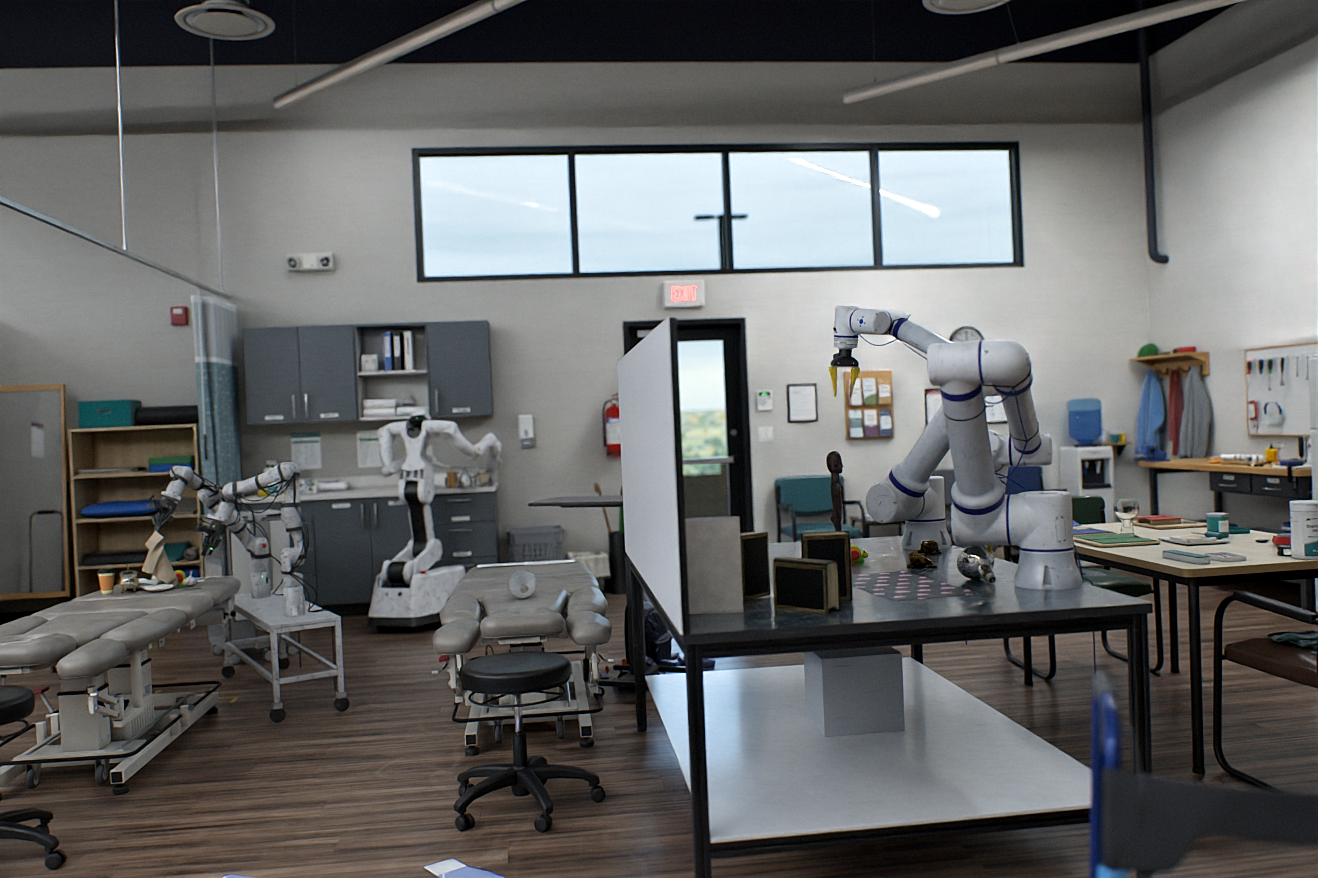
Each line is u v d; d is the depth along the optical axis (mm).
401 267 8439
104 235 8173
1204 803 1558
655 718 4850
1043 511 3250
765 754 3510
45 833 3376
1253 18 7650
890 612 2978
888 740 3601
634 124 8648
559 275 8591
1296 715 4431
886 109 8895
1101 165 9122
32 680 6135
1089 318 9117
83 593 7844
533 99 8552
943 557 4050
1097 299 9125
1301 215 7272
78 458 7865
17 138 8092
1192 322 8563
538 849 3388
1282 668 3536
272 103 8314
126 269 8194
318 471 8375
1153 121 8965
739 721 3910
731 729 3813
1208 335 8364
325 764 4357
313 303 8362
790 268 8812
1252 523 7933
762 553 3317
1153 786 1604
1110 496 8748
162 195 8221
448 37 8469
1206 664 5371
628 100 8641
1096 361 9127
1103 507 5712
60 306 8138
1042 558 3254
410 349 8156
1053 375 9082
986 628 2900
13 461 7827
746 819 2943
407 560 7503
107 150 8171
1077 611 2919
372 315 8415
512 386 8548
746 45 8752
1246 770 3805
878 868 3135
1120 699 4811
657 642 5601
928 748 3495
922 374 8946
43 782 4242
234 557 6279
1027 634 2913
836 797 3083
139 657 4208
